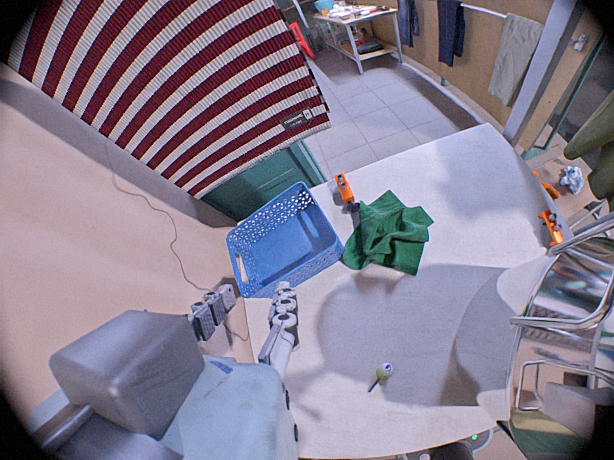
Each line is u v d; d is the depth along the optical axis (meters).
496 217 0.371
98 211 0.274
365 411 0.325
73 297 0.178
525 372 0.098
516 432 0.076
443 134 1.313
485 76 0.888
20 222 0.114
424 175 0.494
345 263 0.484
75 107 0.118
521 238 0.323
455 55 0.974
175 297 0.414
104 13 0.064
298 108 0.256
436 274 0.396
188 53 0.142
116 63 0.110
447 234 0.416
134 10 0.077
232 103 0.220
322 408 0.361
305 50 2.797
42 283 0.132
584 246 0.102
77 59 0.081
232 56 0.165
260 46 0.164
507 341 0.143
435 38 1.109
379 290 0.436
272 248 0.585
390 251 0.442
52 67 0.068
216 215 0.709
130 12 0.077
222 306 0.155
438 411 0.263
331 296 0.474
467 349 0.245
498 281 0.259
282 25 0.146
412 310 0.388
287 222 0.600
